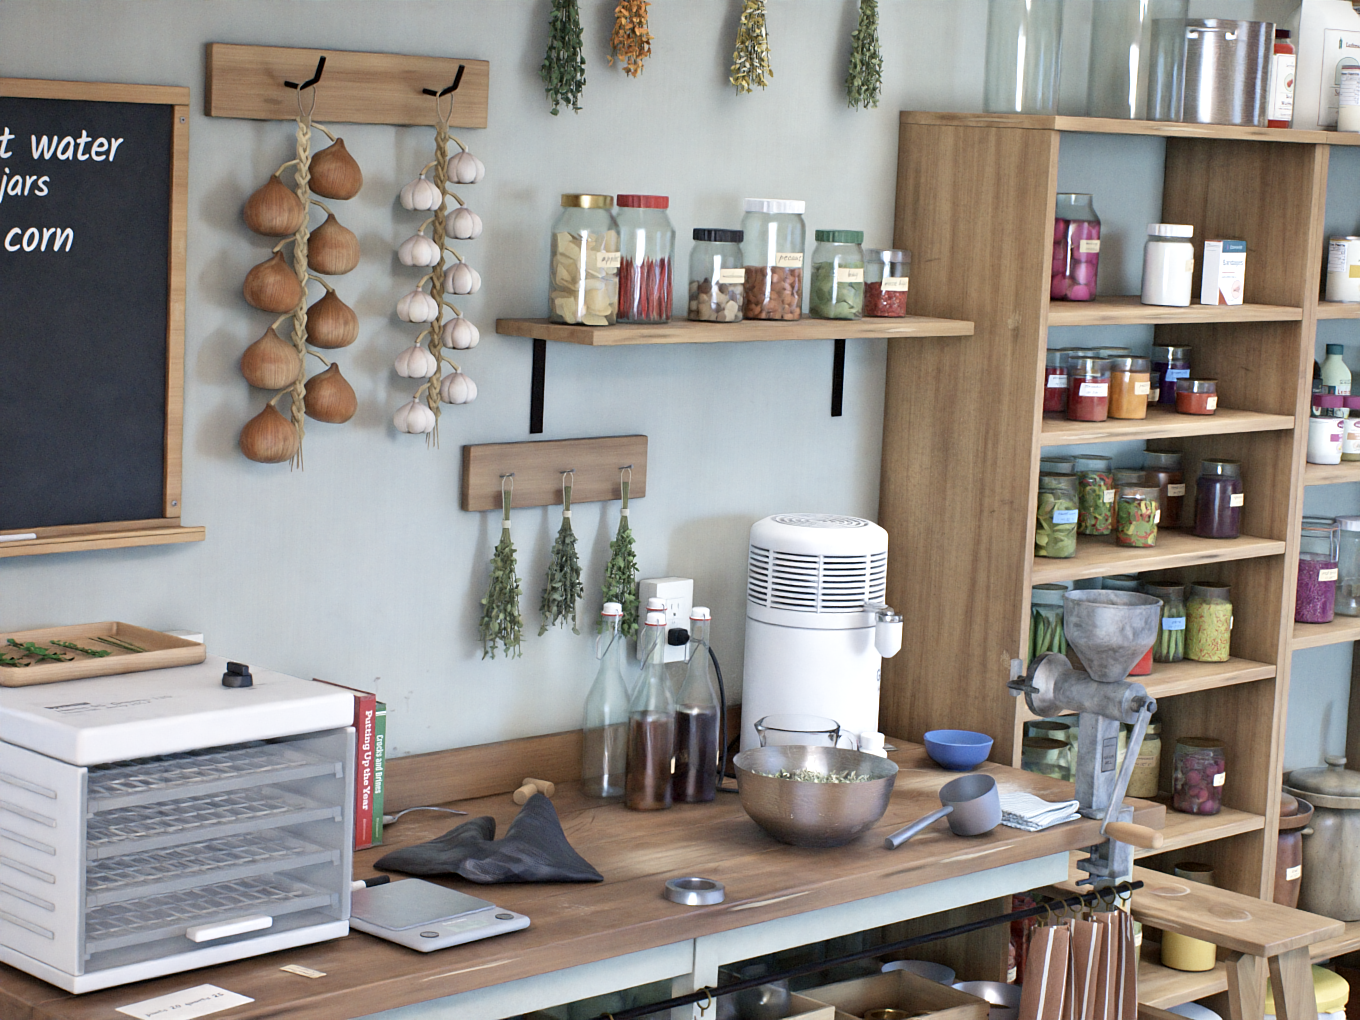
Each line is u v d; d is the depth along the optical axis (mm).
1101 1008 3957
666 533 4079
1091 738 3914
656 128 3964
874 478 4381
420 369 3609
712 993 3414
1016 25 4481
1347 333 5260
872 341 4338
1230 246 4563
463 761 3835
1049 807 3857
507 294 3810
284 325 3559
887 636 3960
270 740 3204
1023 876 3864
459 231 3634
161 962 2969
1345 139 4628
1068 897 4123
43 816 2913
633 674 4069
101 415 3378
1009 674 4224
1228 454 4742
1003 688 4234
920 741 4361
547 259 3853
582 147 3871
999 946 4270
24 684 3056
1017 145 4152
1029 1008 3887
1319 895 5087
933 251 4281
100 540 3327
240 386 3523
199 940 2964
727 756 4186
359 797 3547
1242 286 4606
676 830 3731
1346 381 5083
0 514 3299
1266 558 4700
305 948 3129
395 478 3715
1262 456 4693
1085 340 4709
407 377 3624
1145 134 4280
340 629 3683
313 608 3648
